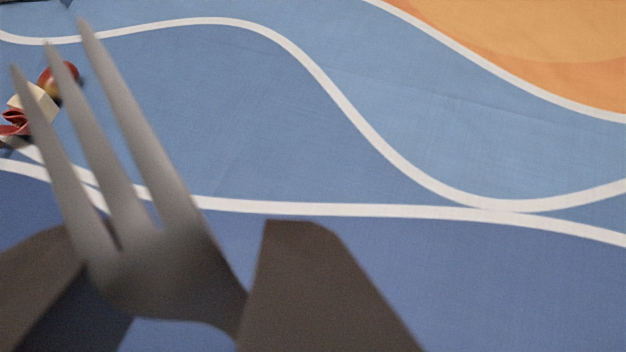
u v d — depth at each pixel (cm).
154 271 8.1
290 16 40.9
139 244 8.1
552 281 27.1
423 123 33.8
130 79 37.5
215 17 41.2
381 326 6.7
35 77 38.1
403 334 6.6
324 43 38.9
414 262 28.1
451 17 40.0
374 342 6.4
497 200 30.2
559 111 33.9
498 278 27.3
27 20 42.1
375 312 7.0
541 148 32.2
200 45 39.3
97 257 8.2
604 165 31.3
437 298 26.9
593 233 28.6
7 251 8.5
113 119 35.3
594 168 31.2
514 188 30.6
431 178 31.3
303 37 39.4
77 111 8.5
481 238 28.8
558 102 34.4
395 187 31.0
